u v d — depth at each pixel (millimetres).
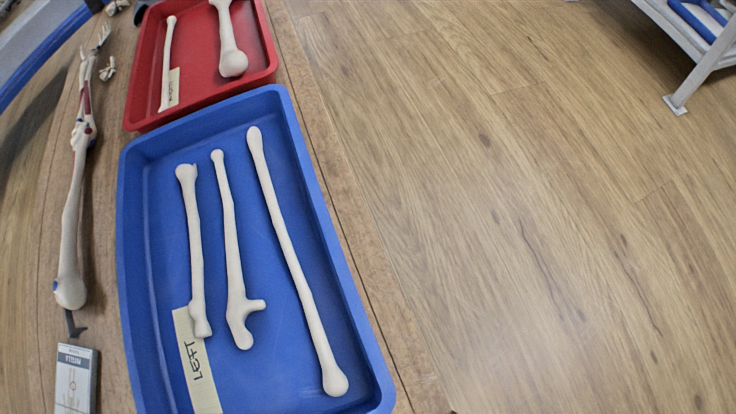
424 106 766
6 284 562
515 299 565
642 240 604
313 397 308
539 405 478
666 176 677
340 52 861
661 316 527
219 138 457
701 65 635
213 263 374
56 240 390
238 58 472
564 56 866
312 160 440
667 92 822
